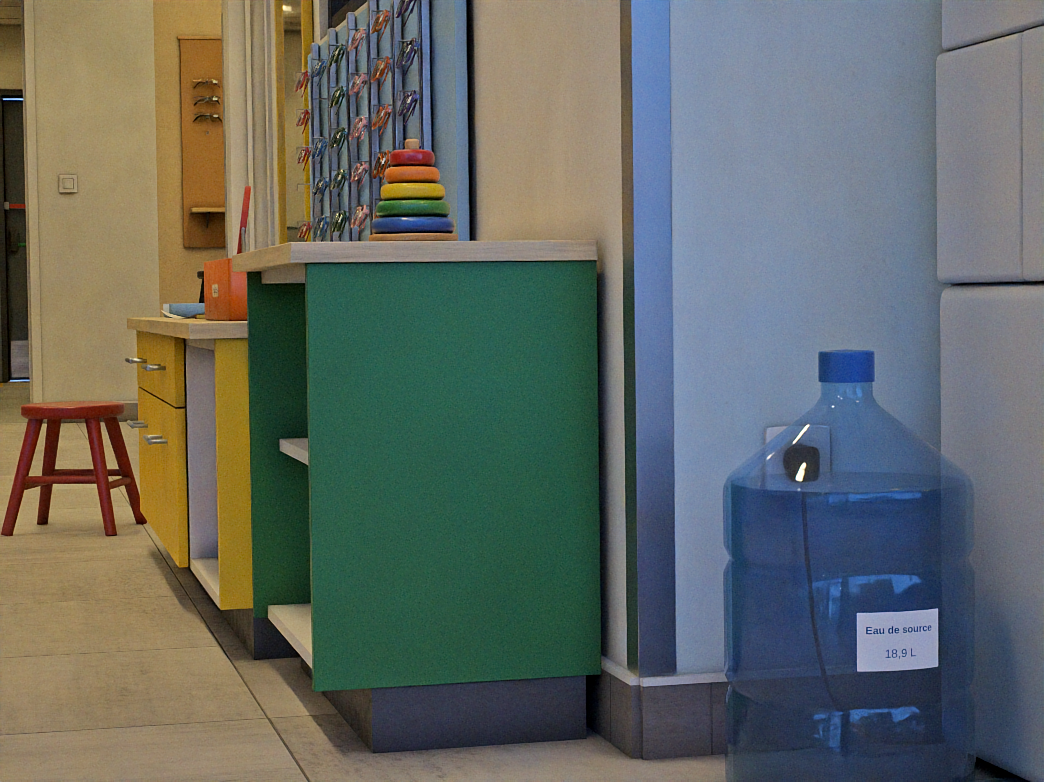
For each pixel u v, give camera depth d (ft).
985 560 7.537
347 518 8.063
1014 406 7.292
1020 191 7.229
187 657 10.405
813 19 8.045
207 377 11.852
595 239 8.424
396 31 11.708
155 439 12.869
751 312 8.030
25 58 31.048
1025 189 7.176
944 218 7.797
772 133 8.022
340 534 8.058
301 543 10.012
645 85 7.878
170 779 7.735
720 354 8.005
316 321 8.001
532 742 8.294
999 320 7.387
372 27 11.868
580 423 8.284
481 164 10.377
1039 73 7.060
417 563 8.140
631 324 7.948
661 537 7.967
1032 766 7.227
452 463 8.159
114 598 12.537
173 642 10.873
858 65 8.100
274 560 9.982
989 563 7.507
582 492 8.298
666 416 7.953
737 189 7.995
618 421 8.170
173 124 31.674
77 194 31.356
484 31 10.244
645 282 7.910
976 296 7.566
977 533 7.594
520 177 9.609
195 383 11.836
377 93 12.491
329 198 14.049
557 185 8.976
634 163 7.880
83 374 31.485
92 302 31.476
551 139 9.055
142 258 31.637
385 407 8.083
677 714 7.981
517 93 9.626
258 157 21.272
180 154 31.718
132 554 14.741
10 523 16.019
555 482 8.268
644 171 7.891
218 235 31.860
